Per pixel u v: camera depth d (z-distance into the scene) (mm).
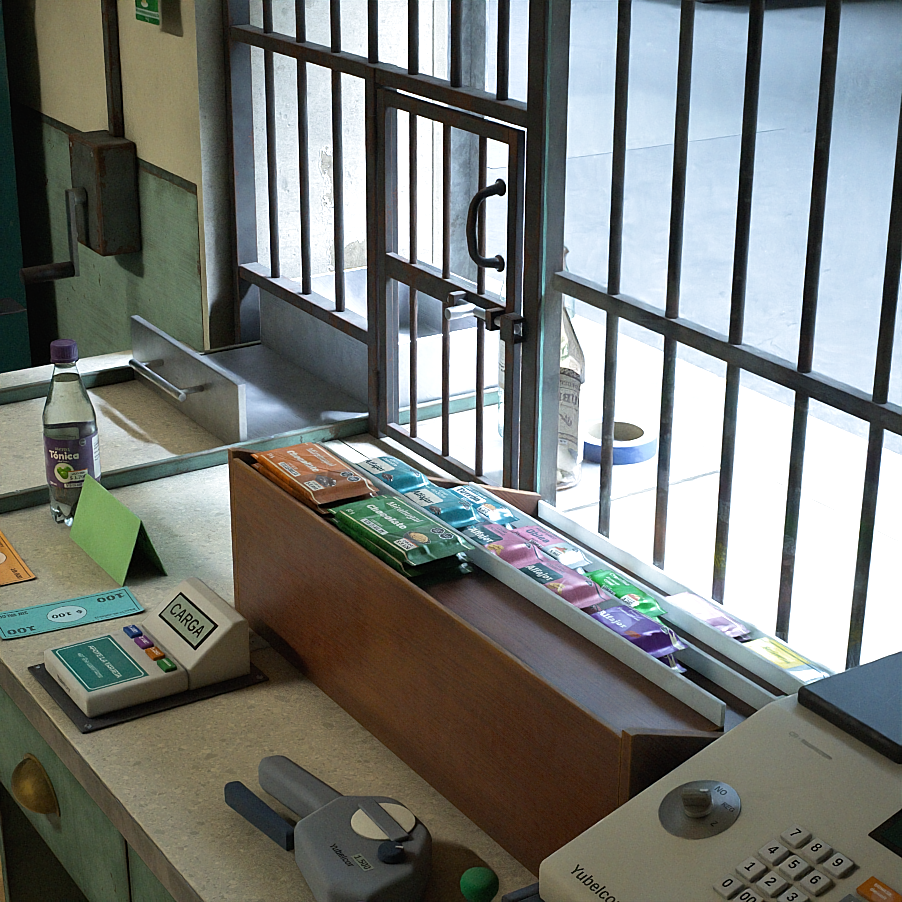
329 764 1644
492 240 7402
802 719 1332
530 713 1437
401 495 1761
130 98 2789
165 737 1687
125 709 1729
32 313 3402
